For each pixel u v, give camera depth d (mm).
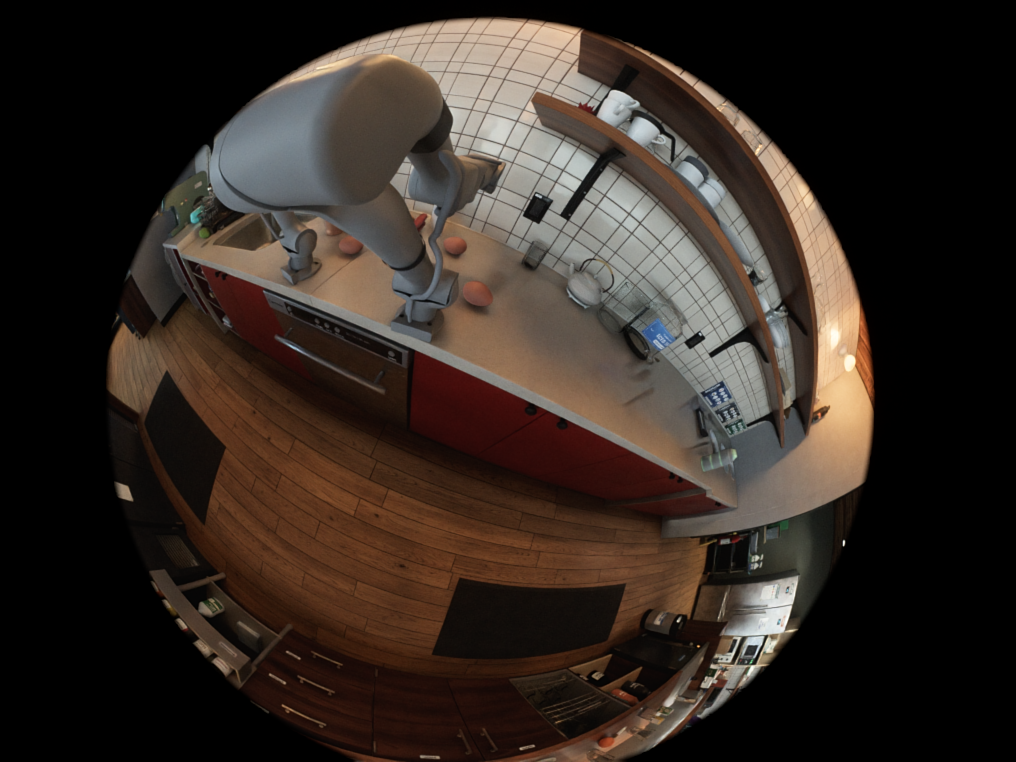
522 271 673
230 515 498
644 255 576
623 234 546
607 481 951
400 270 190
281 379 950
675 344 835
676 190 202
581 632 889
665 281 618
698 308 624
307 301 372
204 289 415
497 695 391
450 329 449
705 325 664
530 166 437
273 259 342
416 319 392
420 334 398
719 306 551
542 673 651
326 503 831
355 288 405
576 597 1025
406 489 1029
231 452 641
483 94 192
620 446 606
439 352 429
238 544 453
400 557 863
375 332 423
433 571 885
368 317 389
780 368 489
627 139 154
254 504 621
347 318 401
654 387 708
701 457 712
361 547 810
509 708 283
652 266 596
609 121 138
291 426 894
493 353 462
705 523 1101
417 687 359
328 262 408
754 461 853
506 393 536
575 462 821
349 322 440
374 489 966
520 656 722
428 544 944
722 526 917
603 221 537
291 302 395
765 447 774
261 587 410
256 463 715
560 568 1101
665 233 461
